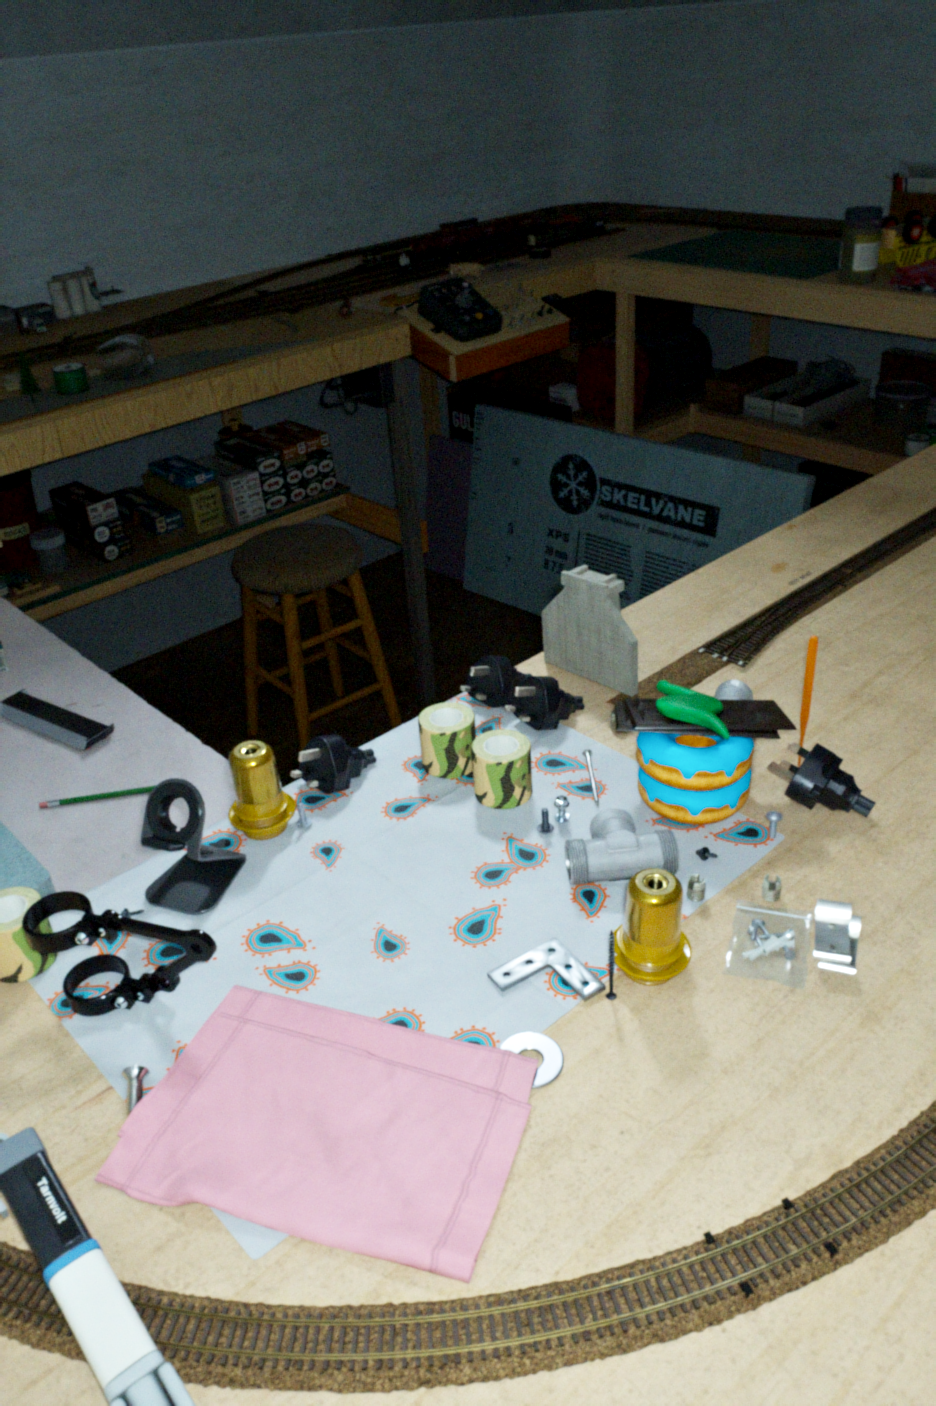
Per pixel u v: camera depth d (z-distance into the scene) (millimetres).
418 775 1008
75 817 1269
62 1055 756
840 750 999
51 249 2793
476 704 1102
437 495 3746
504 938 823
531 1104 697
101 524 2691
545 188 3818
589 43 3630
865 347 3403
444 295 2623
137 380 2245
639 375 3276
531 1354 562
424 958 811
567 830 926
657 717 895
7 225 2703
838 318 2599
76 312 2839
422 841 926
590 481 3236
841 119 3154
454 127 3477
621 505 3181
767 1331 568
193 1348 573
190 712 3165
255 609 2835
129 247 2925
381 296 2789
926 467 1566
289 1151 673
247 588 2792
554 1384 553
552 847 909
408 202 3462
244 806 924
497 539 3553
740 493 2906
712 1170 649
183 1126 694
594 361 3372
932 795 934
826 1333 565
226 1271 616
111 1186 665
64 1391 565
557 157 3797
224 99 2953
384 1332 576
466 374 2611
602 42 3616
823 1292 583
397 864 903
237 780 911
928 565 1303
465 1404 548
